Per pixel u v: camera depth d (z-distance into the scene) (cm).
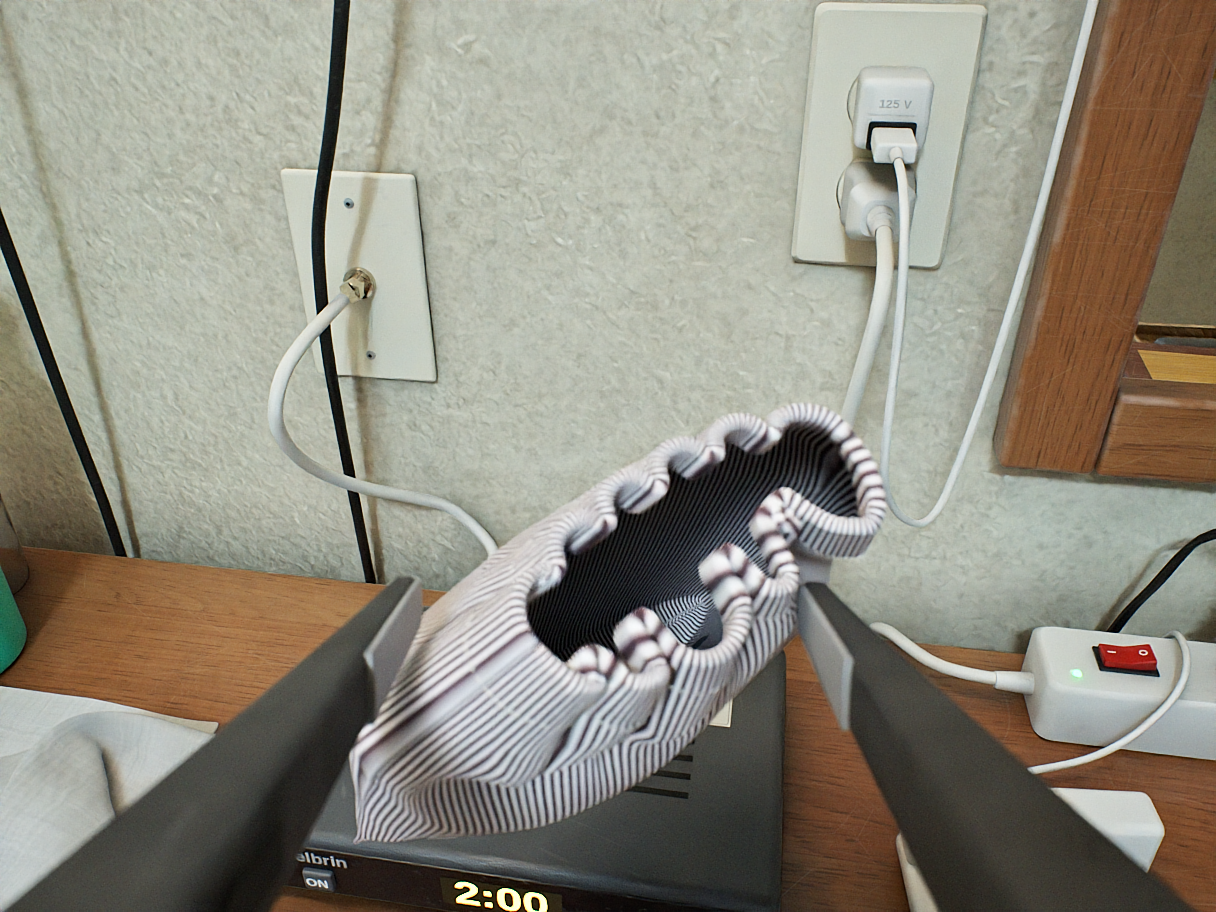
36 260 55.2
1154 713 47.1
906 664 13.7
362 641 14.4
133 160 51.1
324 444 58.6
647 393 53.1
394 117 47.6
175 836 9.1
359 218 50.0
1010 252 46.1
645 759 18.5
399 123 47.7
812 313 49.2
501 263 50.6
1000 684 51.0
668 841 40.1
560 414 54.8
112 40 48.0
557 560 15.9
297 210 50.3
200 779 10.2
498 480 57.8
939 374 49.8
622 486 16.6
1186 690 47.9
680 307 50.2
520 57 45.2
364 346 53.9
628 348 51.9
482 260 50.7
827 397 51.5
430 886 40.4
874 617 58.4
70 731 46.1
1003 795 10.1
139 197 52.1
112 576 61.4
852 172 43.8
